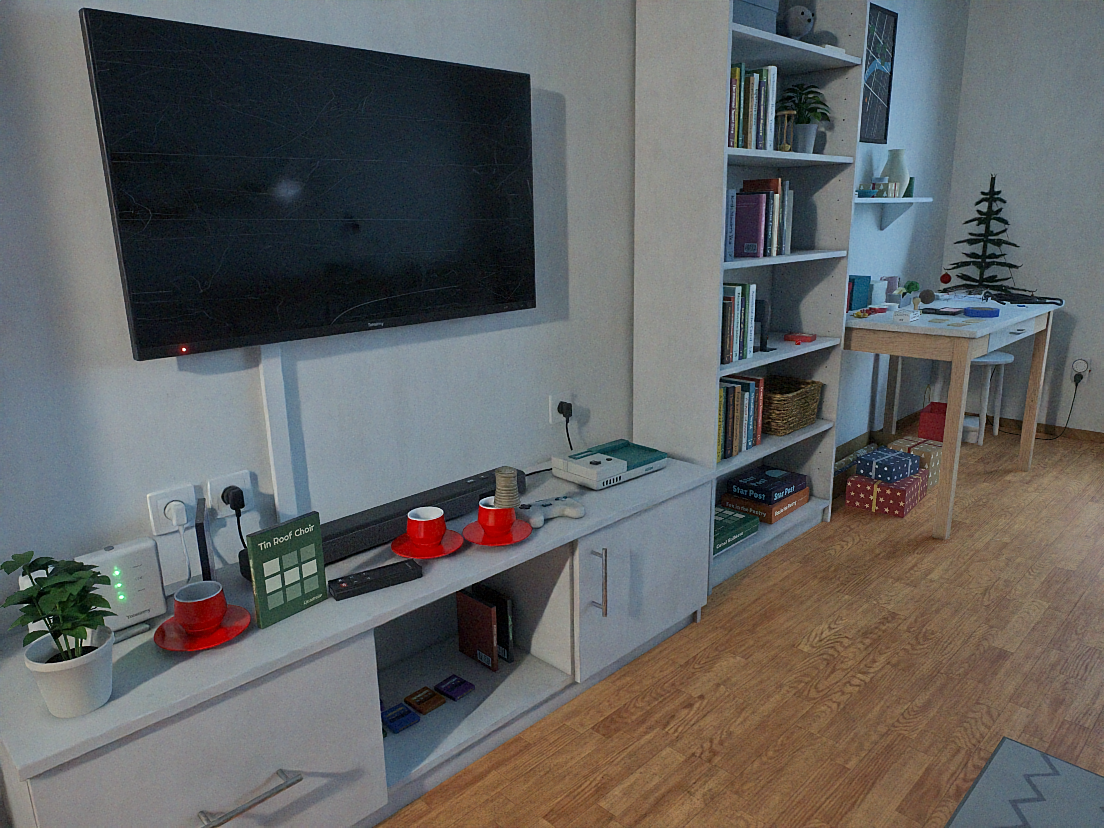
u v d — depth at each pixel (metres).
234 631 1.279
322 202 1.532
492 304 1.887
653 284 2.274
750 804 1.526
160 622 1.346
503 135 1.824
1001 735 1.710
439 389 1.894
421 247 1.714
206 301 1.406
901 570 2.495
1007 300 3.179
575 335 2.206
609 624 1.869
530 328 2.076
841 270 2.665
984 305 3.100
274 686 1.250
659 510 1.938
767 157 2.211
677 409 2.300
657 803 1.534
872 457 3.051
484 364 1.983
